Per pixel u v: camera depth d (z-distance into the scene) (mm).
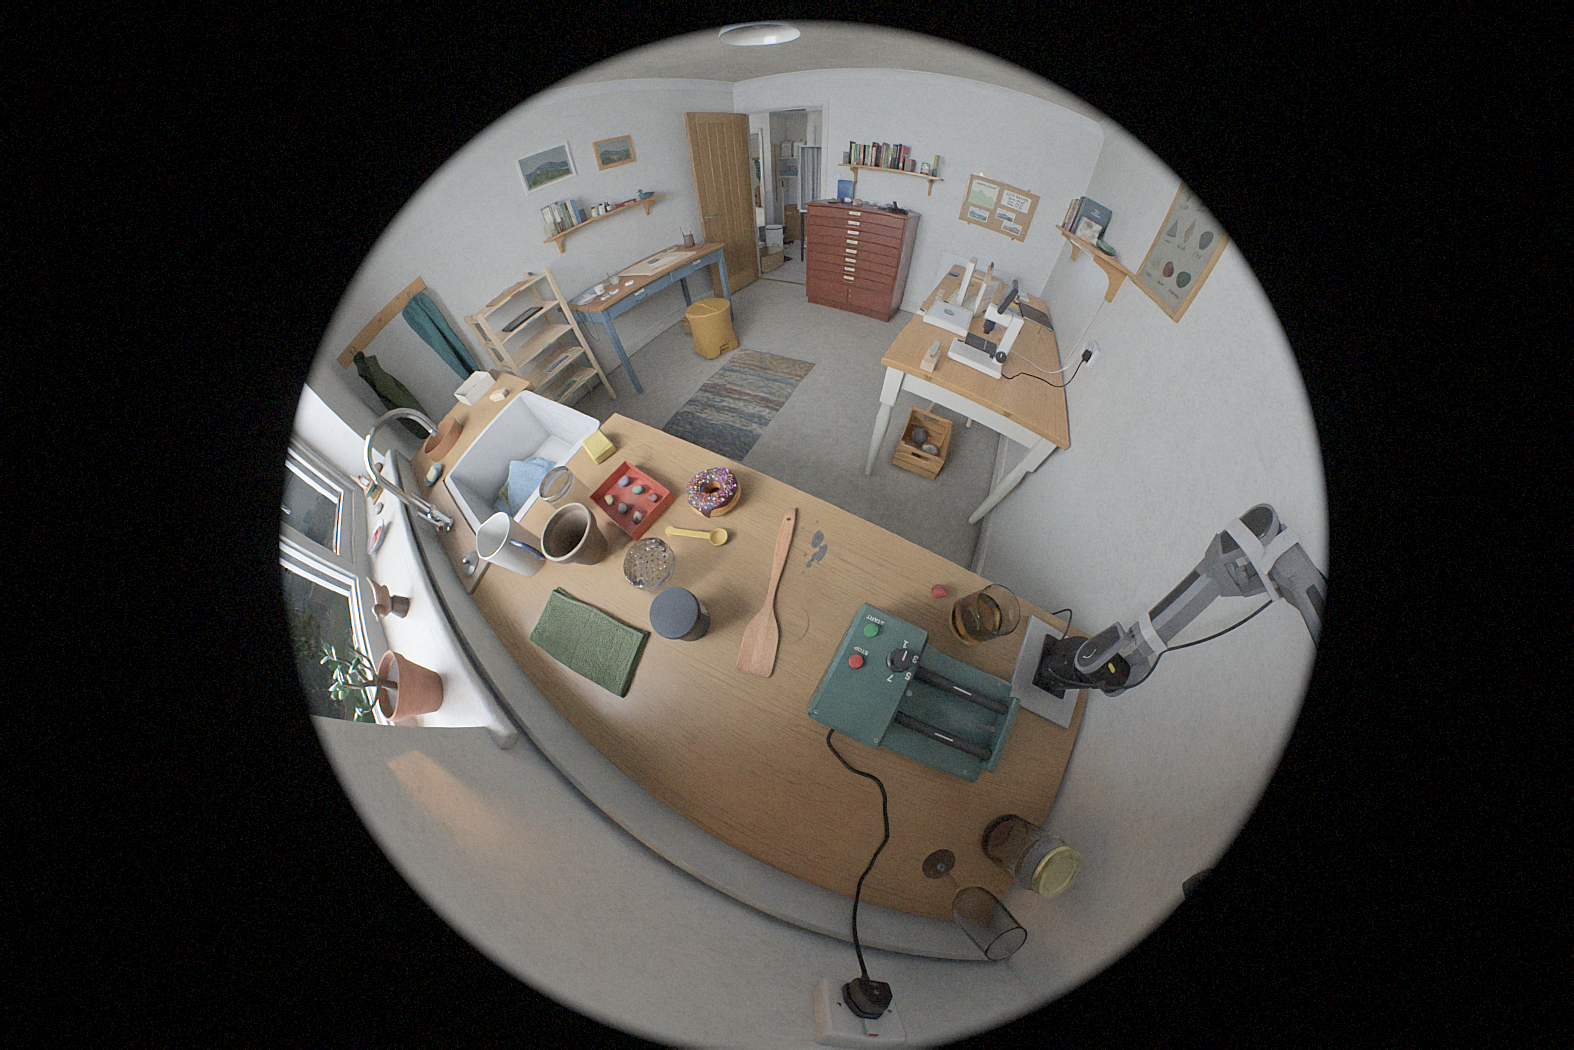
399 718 170
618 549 535
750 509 570
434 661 284
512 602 483
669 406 1964
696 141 1167
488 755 222
